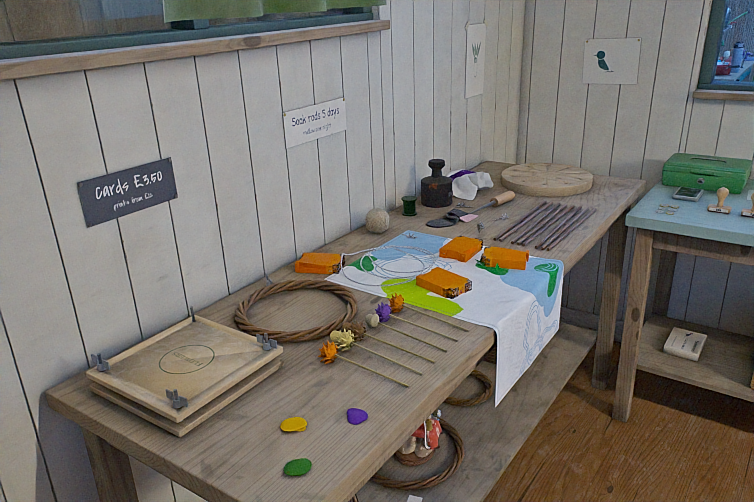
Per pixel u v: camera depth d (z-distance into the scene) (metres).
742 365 2.197
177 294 1.361
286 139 1.536
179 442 0.999
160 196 1.271
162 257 1.309
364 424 1.023
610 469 2.061
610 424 2.263
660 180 2.288
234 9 1.231
